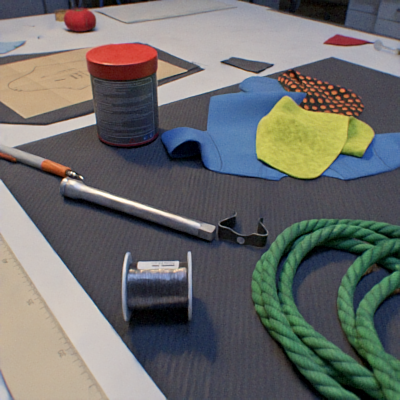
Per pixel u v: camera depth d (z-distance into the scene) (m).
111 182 0.414
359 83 0.660
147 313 0.282
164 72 0.678
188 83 0.649
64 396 0.228
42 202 0.383
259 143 0.465
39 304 0.280
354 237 0.332
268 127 0.472
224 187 0.410
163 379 0.243
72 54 0.748
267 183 0.418
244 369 0.249
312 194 0.403
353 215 0.377
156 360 0.253
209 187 0.410
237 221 0.367
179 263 0.270
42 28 0.910
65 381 0.235
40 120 0.524
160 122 0.527
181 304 0.261
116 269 0.315
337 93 0.596
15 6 1.183
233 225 0.357
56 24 0.942
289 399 0.235
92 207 0.378
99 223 0.360
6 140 0.484
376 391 0.224
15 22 0.950
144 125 0.462
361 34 0.920
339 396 0.225
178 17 1.023
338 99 0.587
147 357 0.254
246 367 0.250
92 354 0.258
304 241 0.322
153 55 0.439
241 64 0.721
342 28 0.962
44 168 0.421
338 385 0.230
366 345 0.237
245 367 0.250
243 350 0.260
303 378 0.245
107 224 0.359
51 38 0.845
